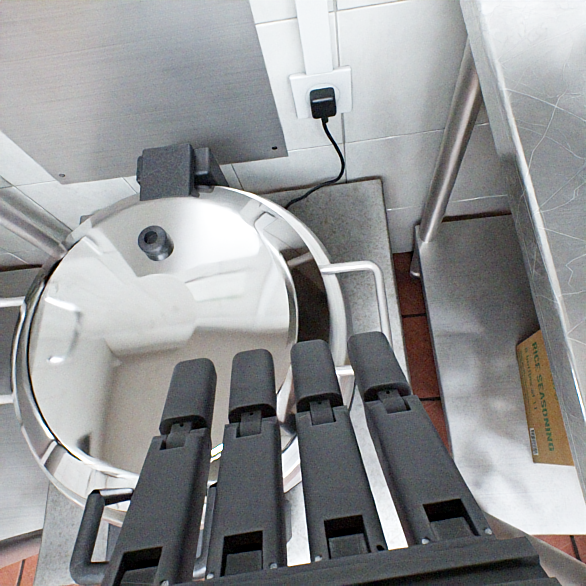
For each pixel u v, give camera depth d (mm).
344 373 498
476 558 68
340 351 517
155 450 121
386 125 758
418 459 105
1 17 537
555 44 367
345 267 539
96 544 689
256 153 794
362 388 137
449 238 992
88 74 617
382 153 827
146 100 666
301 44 600
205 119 710
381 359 144
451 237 992
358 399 709
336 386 137
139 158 611
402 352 725
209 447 130
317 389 135
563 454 695
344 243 802
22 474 940
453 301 944
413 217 1064
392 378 136
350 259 791
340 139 784
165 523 97
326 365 145
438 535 88
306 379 140
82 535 437
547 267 310
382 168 871
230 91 659
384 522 648
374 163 854
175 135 740
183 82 639
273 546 89
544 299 318
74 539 695
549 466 820
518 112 351
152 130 726
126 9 532
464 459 842
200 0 528
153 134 735
